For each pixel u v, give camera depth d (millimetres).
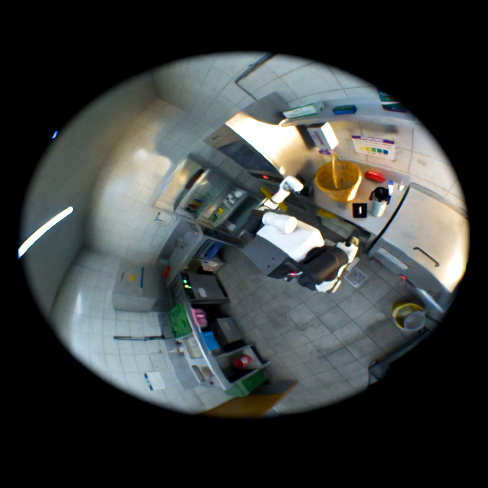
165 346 1083
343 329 877
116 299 983
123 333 885
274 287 1720
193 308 1593
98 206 1287
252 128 530
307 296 1366
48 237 433
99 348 443
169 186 1722
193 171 1731
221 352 1403
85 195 977
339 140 548
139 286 1248
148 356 790
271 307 1601
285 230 413
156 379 497
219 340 1503
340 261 343
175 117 1009
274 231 547
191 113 1008
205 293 1909
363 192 636
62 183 426
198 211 1892
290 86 271
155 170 1456
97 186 1110
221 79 320
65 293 631
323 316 1114
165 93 542
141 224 1879
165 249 2413
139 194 1564
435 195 224
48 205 345
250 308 1805
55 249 577
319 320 1116
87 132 314
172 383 538
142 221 1858
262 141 611
